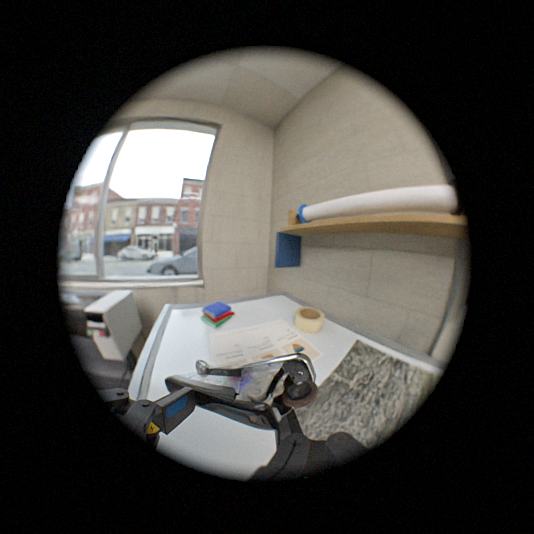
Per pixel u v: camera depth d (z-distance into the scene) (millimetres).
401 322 230
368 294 373
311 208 483
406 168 163
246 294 1026
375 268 350
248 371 78
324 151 481
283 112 668
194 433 52
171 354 191
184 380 71
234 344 278
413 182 159
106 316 189
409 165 148
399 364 118
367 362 172
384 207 227
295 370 65
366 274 386
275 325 383
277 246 636
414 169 136
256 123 793
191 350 225
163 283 661
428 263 158
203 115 523
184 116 442
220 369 100
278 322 402
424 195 102
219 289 893
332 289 539
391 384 87
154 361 150
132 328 354
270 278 1072
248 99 519
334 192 490
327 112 357
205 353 228
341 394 120
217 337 295
